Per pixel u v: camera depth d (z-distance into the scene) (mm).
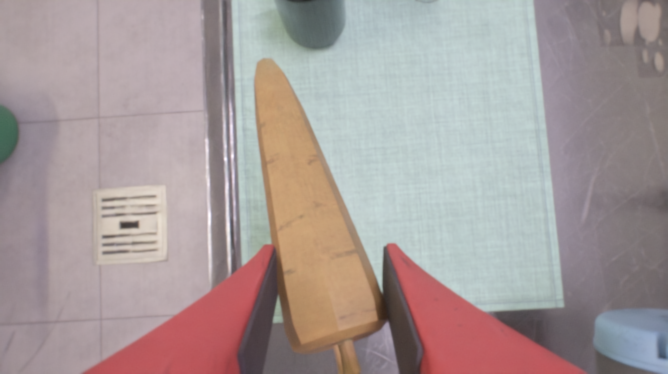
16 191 1263
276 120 155
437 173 425
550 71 432
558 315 412
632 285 412
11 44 1302
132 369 77
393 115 431
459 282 415
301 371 416
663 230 415
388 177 426
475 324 92
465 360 80
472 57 433
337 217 135
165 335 87
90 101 1279
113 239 1241
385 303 134
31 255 1245
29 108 1283
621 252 415
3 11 1312
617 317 276
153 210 1245
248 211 427
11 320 1231
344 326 117
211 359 80
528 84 429
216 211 422
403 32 438
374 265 419
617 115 426
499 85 430
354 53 438
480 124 427
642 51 430
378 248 420
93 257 1239
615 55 431
